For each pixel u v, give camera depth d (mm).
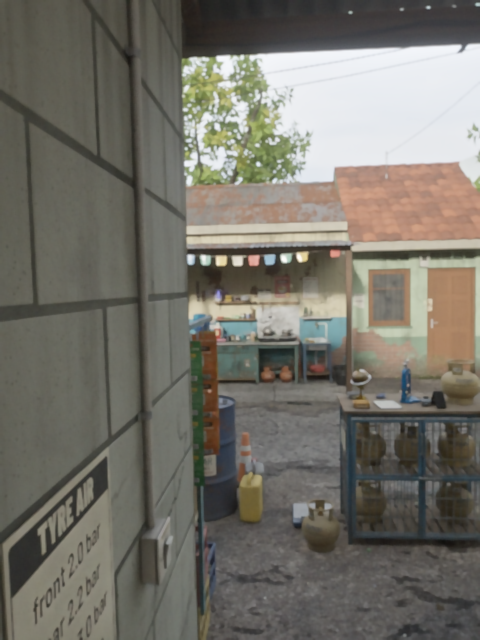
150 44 885
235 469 4103
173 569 1013
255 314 9795
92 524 577
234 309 9820
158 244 920
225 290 9808
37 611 448
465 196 10067
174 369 1039
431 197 10133
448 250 9436
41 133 479
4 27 418
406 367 3690
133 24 745
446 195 10159
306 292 9677
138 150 758
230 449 4006
